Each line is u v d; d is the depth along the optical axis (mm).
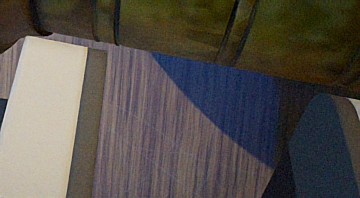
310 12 98
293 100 175
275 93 176
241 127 180
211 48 111
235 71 178
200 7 103
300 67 109
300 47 104
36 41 56
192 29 107
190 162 187
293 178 60
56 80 52
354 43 100
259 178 182
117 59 188
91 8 109
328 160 53
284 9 99
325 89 171
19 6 112
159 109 187
